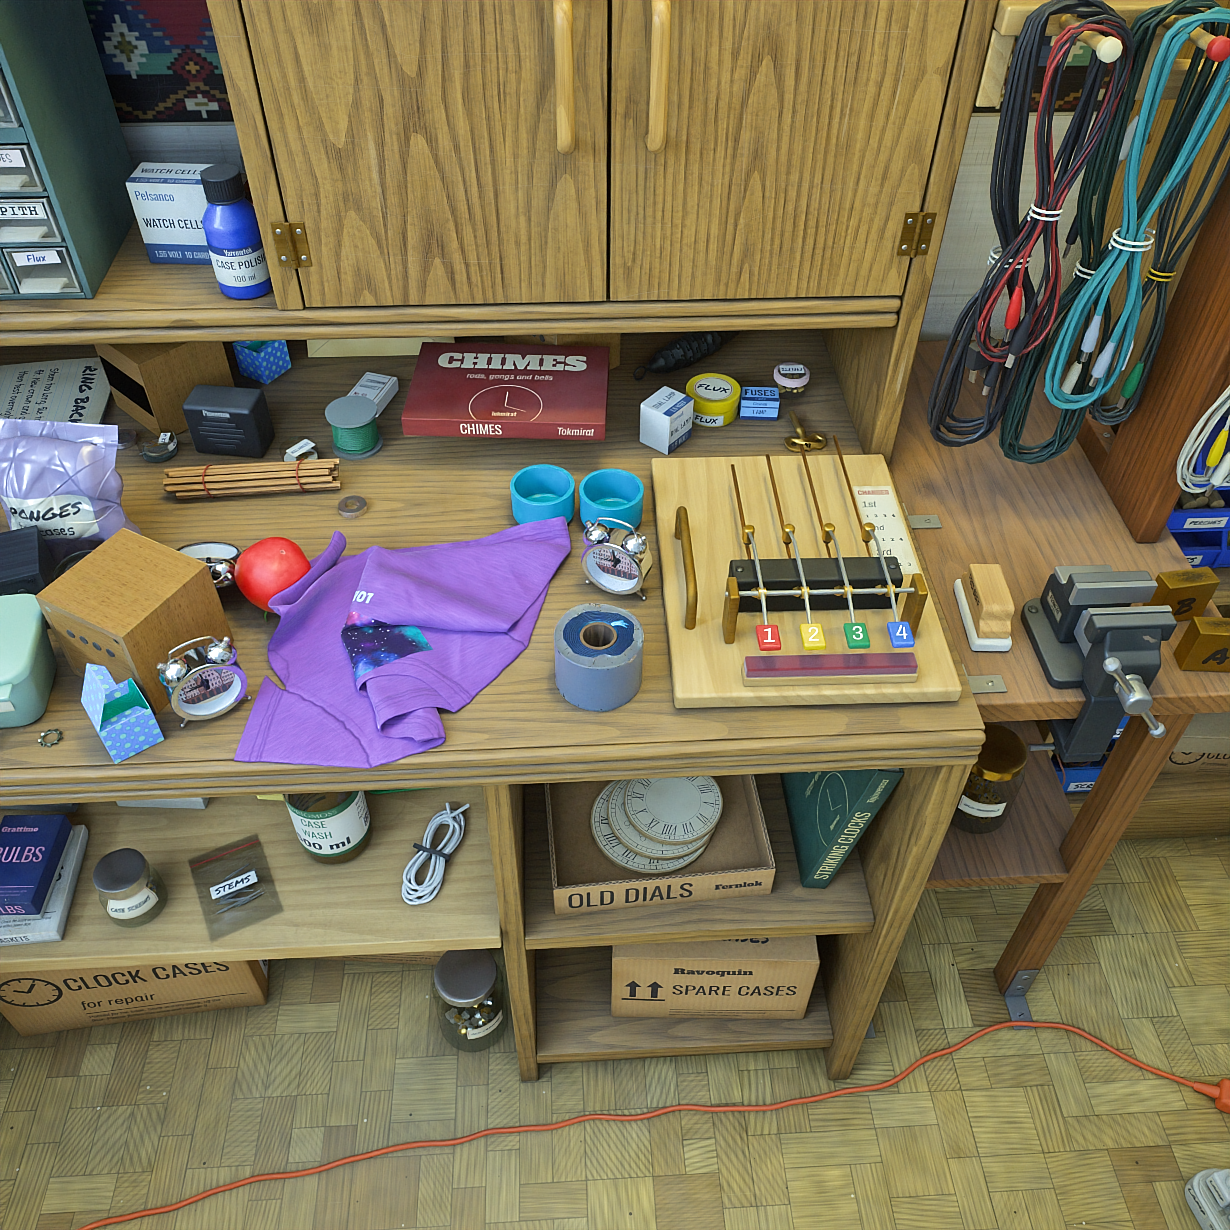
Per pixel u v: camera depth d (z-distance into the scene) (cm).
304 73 79.9
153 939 105.8
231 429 106.5
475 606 92.8
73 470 91.5
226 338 94.6
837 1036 128.8
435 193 86.8
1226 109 96.5
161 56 106.2
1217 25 78.4
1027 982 139.5
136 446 110.1
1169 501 101.1
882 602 91.9
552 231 89.6
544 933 109.5
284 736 84.7
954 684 87.0
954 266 127.3
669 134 84.6
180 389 109.1
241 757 83.4
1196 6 76.4
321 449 110.1
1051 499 109.3
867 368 108.0
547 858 115.4
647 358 122.3
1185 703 92.4
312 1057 135.8
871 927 111.6
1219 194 89.8
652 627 93.6
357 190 86.2
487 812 93.2
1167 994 142.8
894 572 90.4
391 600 91.4
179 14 103.7
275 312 93.4
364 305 93.3
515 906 104.4
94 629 81.5
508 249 90.5
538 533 100.4
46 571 91.3
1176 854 157.5
